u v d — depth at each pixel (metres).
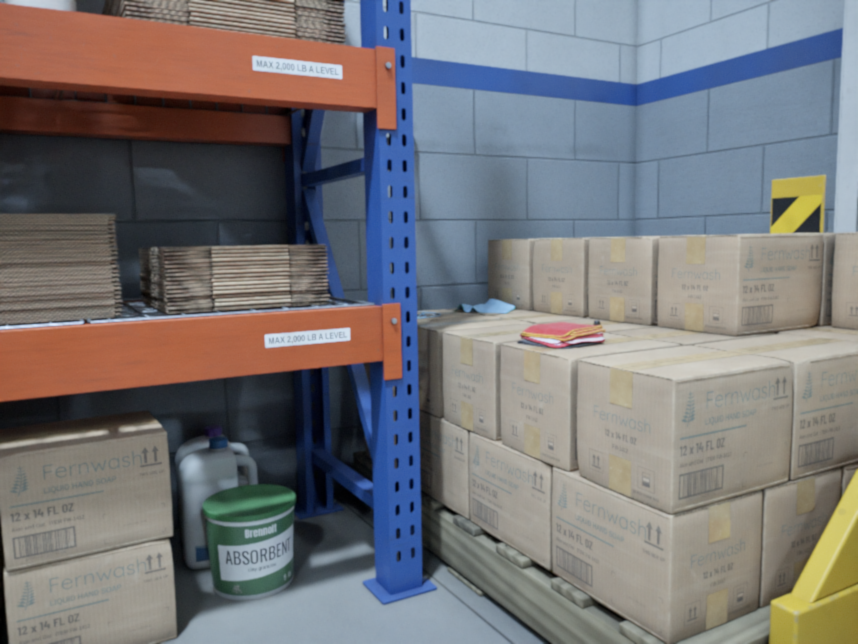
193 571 1.630
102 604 1.276
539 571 1.336
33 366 1.131
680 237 1.511
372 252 1.448
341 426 2.088
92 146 1.705
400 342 1.440
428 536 1.679
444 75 2.145
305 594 1.513
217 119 1.750
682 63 2.339
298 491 2.006
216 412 1.907
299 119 1.910
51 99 1.597
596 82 2.430
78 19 1.117
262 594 1.497
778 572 1.166
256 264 1.379
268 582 1.500
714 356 1.184
